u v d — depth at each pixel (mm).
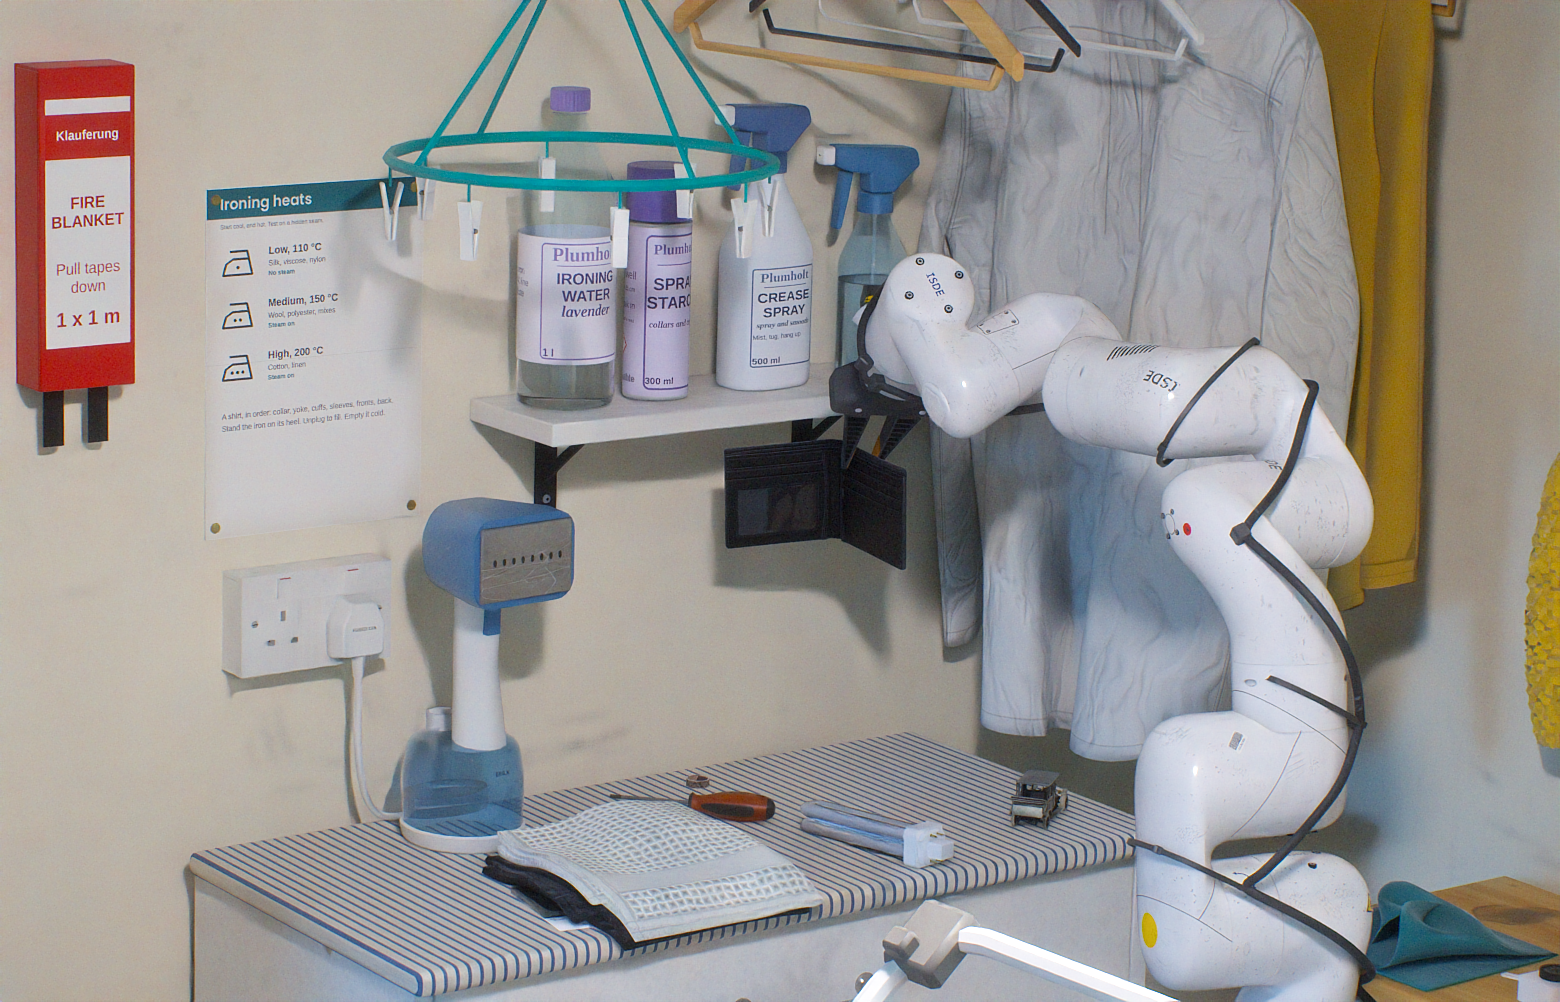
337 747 3601
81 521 3414
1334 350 3516
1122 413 3153
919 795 3731
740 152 3405
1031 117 3700
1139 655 3641
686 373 3635
